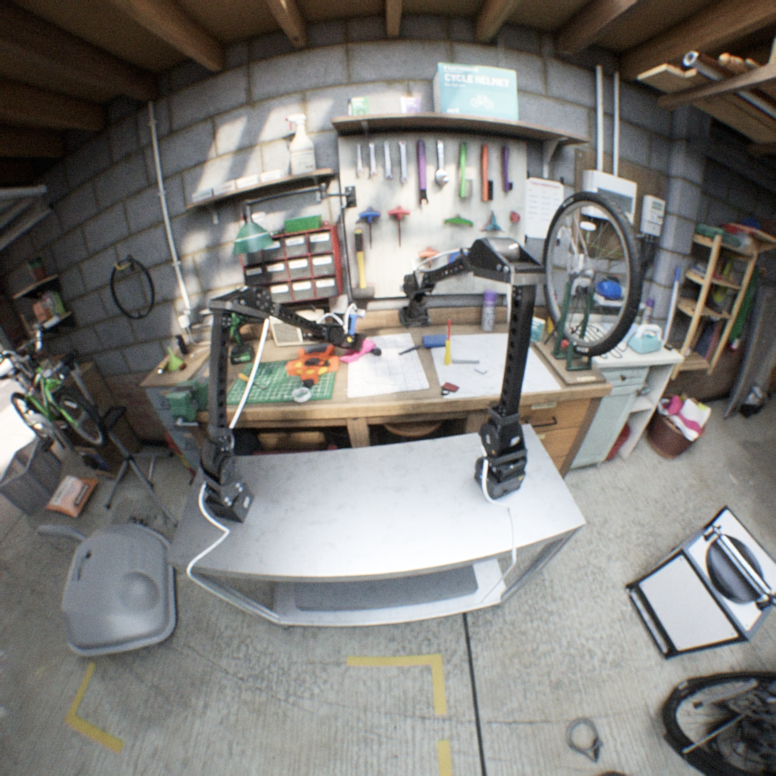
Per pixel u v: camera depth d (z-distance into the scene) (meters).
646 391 1.375
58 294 1.183
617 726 0.447
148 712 0.507
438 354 1.238
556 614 0.965
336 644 0.964
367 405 0.993
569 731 0.493
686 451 1.568
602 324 1.437
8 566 0.792
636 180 0.972
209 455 0.582
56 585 0.838
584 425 1.129
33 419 0.851
